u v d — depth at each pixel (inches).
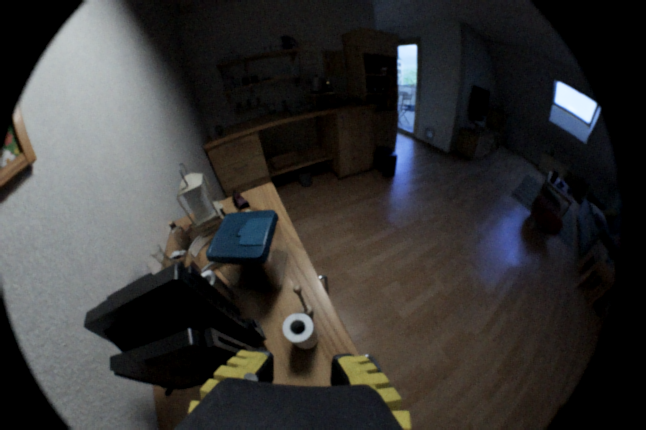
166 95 27.37
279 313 12.37
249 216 13.49
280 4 40.97
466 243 49.68
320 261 55.67
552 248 32.93
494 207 58.64
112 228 10.71
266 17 44.08
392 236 58.30
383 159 81.65
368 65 71.68
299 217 72.02
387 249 54.87
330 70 68.48
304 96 75.18
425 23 55.87
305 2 42.56
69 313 3.74
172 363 4.56
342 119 66.34
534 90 40.57
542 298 24.33
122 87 11.88
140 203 16.26
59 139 4.04
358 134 73.26
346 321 41.02
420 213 63.97
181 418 5.96
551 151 57.44
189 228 21.51
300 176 83.67
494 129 88.96
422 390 24.35
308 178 84.33
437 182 77.58
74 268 5.39
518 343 20.82
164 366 4.45
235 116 69.90
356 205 72.57
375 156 93.11
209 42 43.69
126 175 14.07
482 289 36.82
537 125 63.19
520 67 37.26
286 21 47.81
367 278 48.89
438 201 67.41
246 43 50.01
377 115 77.28
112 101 10.45
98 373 3.65
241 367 2.63
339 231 63.64
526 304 26.73
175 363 4.65
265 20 45.00
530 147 84.08
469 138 84.23
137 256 13.52
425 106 99.63
